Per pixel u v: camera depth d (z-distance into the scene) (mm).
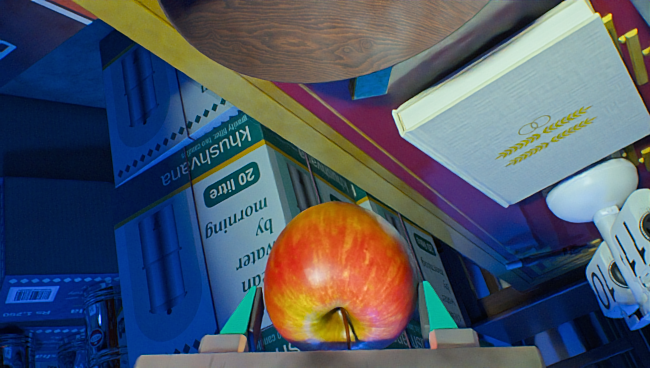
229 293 813
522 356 189
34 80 1177
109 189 1175
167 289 867
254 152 871
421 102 470
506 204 630
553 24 425
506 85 446
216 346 212
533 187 610
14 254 1022
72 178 1163
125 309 894
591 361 1972
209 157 910
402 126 473
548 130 519
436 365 188
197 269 852
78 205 1126
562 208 684
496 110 471
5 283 1017
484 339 2332
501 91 451
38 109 1206
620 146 582
